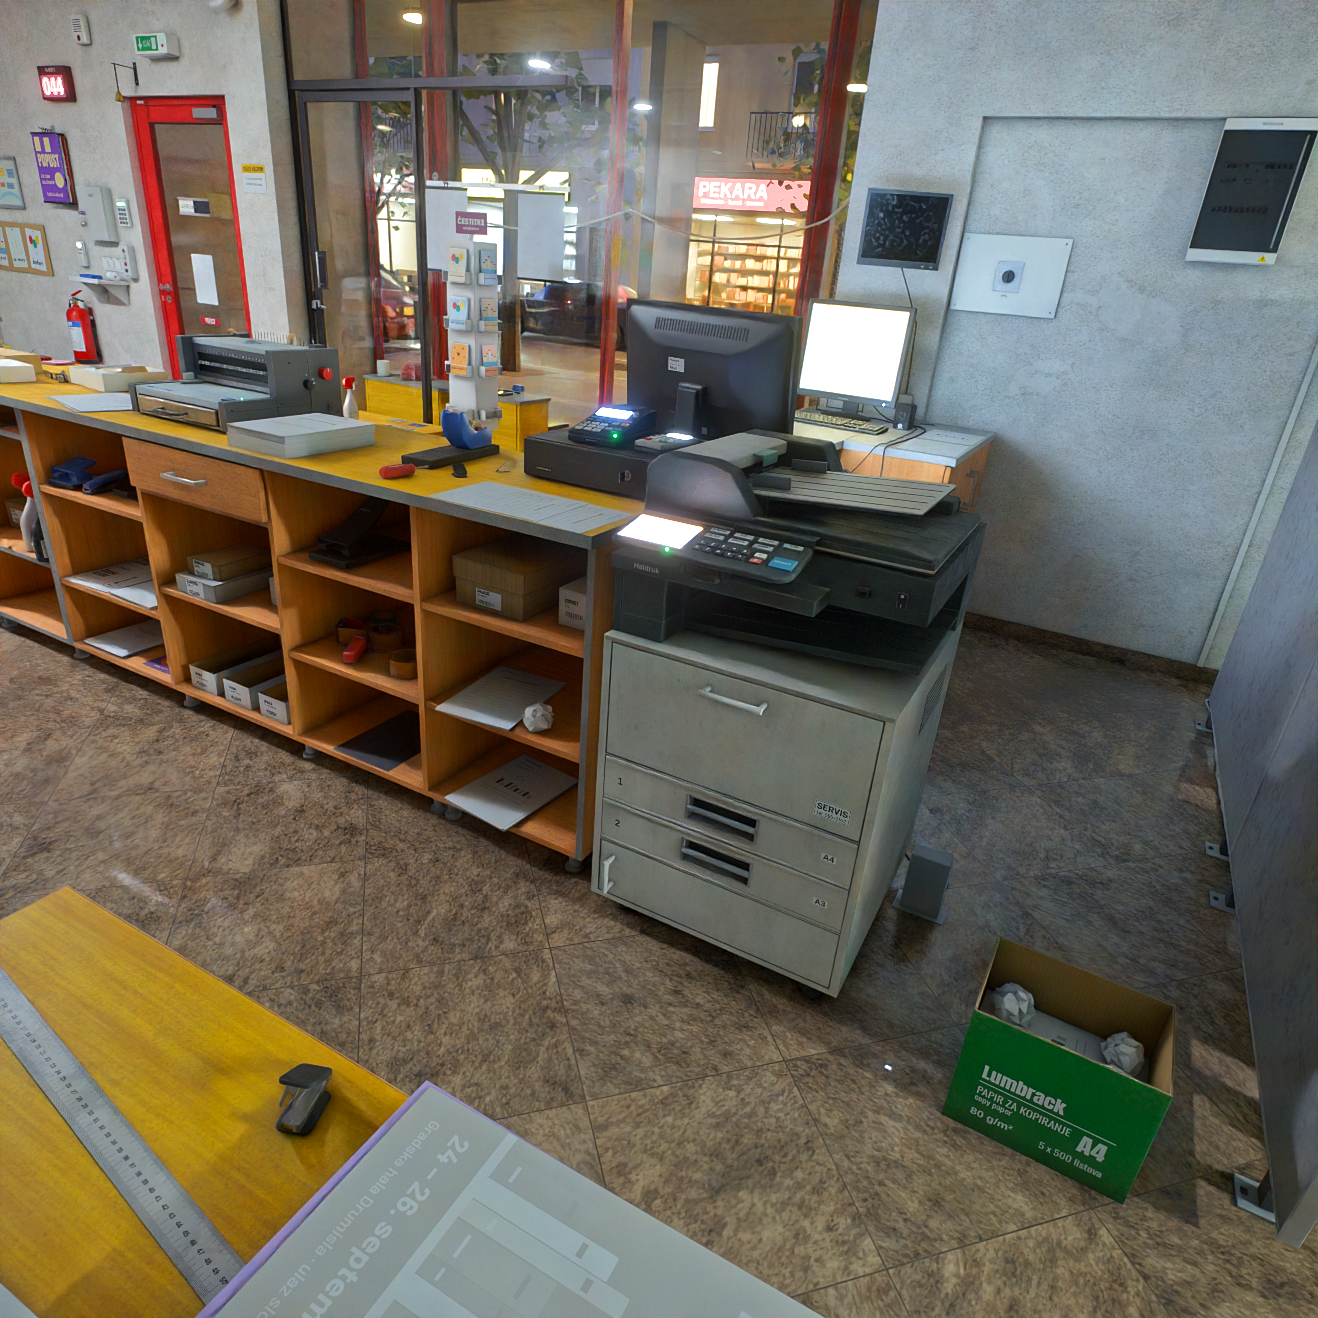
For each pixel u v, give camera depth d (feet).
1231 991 6.422
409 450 7.634
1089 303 11.057
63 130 18.840
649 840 6.045
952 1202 4.741
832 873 5.395
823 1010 5.929
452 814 7.592
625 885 6.310
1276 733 7.314
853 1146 5.003
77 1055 2.402
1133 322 10.901
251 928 6.196
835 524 5.435
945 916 6.939
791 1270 4.344
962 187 11.127
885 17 10.905
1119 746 9.932
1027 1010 5.250
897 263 11.463
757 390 7.303
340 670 7.490
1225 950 6.838
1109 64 10.012
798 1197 4.696
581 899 6.769
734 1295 1.851
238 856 6.905
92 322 20.584
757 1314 1.820
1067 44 10.133
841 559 5.051
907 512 4.950
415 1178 2.028
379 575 7.140
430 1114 2.182
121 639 9.612
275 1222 2.036
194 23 16.151
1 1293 1.830
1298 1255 4.627
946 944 6.638
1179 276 10.521
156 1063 2.399
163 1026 2.513
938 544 5.194
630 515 6.200
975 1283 4.359
